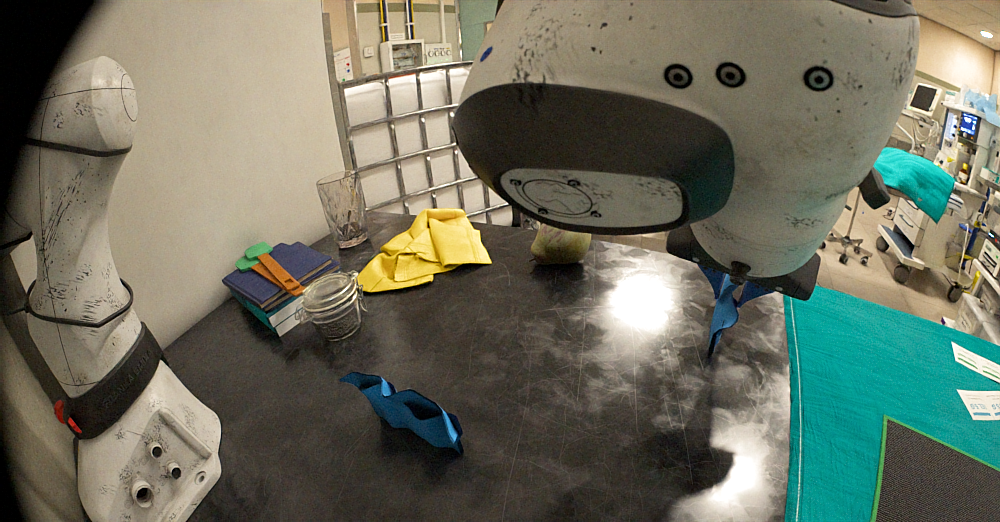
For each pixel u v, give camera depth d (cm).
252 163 49.9
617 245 59.8
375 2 244.9
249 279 46.1
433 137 180.3
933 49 289.2
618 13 8.6
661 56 8.9
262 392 35.2
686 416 33.1
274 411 33.2
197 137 38.3
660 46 8.7
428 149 179.4
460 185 203.0
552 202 15.0
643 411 33.8
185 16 25.9
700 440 30.9
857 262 239.7
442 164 191.4
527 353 40.2
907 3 5.2
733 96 9.1
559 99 10.6
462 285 51.3
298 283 42.3
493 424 32.9
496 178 13.9
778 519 24.4
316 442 30.6
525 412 34.0
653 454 30.1
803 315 44.4
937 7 214.9
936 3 205.7
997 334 108.7
